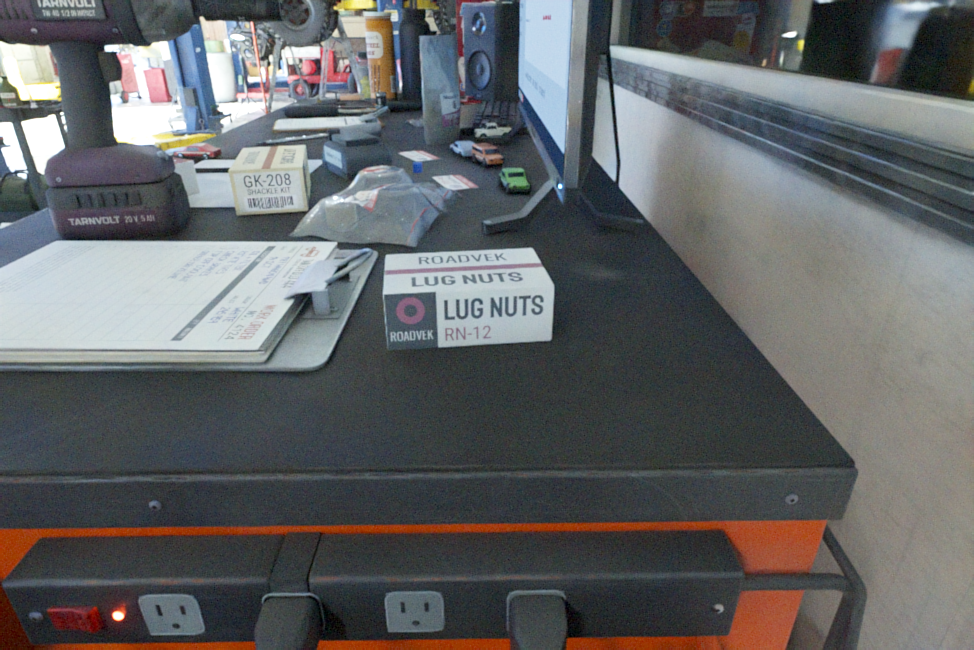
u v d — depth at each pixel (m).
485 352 0.435
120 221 0.655
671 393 0.386
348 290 0.523
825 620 0.886
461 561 0.327
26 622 0.328
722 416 0.363
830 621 0.873
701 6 2.880
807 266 0.927
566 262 0.597
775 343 1.029
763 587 0.340
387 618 0.329
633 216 0.737
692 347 0.440
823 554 0.890
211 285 0.508
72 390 0.392
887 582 0.750
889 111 0.756
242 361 0.414
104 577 0.318
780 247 1.009
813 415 0.363
